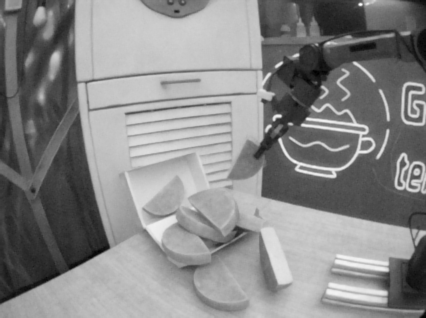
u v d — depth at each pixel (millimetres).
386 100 911
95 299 361
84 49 583
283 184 1412
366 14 2237
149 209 615
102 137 672
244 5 719
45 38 1849
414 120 830
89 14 557
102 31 588
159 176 685
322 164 1226
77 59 585
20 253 1382
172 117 743
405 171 915
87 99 633
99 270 443
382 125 957
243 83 796
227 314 338
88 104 649
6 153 1748
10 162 1792
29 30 1681
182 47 689
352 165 1114
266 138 522
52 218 1504
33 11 1642
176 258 414
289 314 318
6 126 1716
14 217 1253
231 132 835
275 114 1329
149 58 663
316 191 1285
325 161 1210
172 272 448
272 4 2293
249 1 721
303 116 501
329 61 403
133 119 702
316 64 423
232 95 811
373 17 2188
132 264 470
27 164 789
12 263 1198
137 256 496
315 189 1286
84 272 431
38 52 1832
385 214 1028
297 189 1360
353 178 1124
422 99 772
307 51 436
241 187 906
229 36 733
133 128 712
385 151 975
